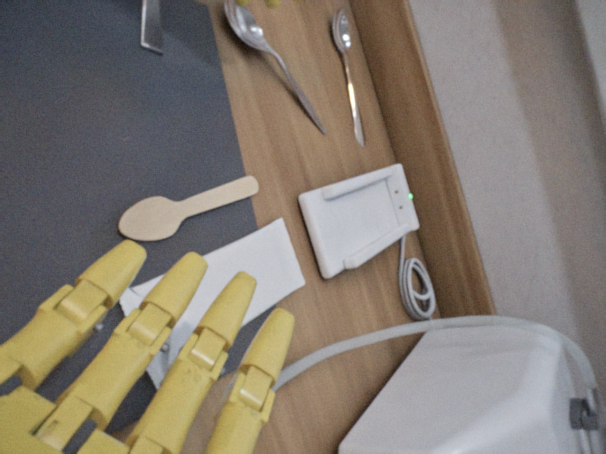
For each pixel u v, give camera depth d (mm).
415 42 460
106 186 213
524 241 468
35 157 189
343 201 370
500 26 431
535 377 312
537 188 449
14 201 179
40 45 200
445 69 469
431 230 500
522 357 340
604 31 365
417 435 285
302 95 362
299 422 292
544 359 336
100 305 134
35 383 107
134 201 224
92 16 224
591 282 442
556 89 419
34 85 194
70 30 213
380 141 481
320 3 434
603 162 412
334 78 426
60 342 117
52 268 186
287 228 323
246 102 314
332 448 314
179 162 252
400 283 445
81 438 97
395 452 278
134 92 236
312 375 313
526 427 280
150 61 249
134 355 126
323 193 344
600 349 451
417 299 477
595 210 425
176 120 256
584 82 405
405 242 481
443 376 350
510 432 277
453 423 286
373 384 374
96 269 139
